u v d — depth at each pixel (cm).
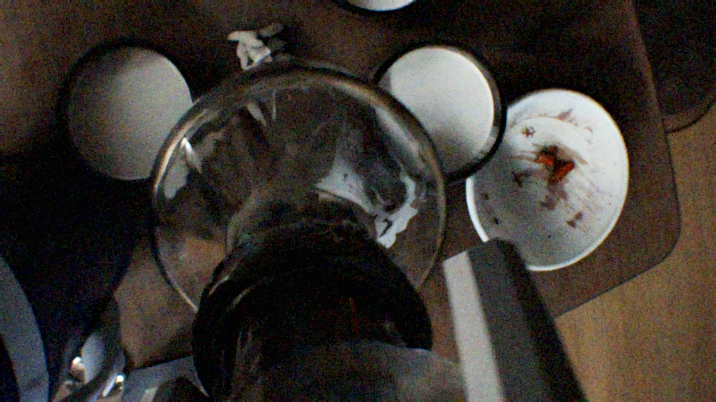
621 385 139.8
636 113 45.2
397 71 31.1
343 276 7.8
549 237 43.5
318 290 7.3
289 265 7.7
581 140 42.8
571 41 43.0
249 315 7.2
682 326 139.8
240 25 38.9
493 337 5.2
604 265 47.6
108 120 29.0
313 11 39.5
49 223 25.8
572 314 131.6
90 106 28.6
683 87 75.4
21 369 18.2
